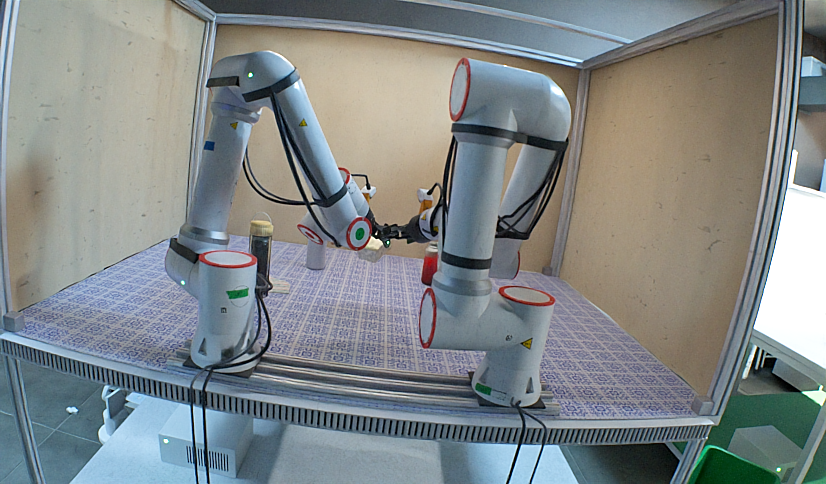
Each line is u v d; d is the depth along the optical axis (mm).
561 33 2680
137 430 1475
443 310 828
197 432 1380
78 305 1063
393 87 1979
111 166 1350
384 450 1636
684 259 1158
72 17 997
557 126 803
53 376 1994
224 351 855
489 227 816
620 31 2673
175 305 1193
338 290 1530
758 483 1130
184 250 919
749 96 915
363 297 1494
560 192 2055
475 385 914
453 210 829
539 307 841
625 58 1569
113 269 1380
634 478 1822
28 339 842
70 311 1019
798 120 2774
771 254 808
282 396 856
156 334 1005
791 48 727
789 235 2063
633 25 2665
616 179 1628
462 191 811
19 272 949
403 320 1338
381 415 839
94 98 1185
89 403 1870
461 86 785
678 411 902
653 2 2632
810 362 1102
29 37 859
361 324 1269
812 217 2044
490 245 829
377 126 2009
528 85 764
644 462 1944
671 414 889
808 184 2869
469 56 1953
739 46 943
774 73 820
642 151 1456
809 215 2042
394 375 970
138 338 966
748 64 914
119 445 1368
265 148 2026
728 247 973
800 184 2869
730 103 988
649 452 2028
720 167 1026
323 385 880
